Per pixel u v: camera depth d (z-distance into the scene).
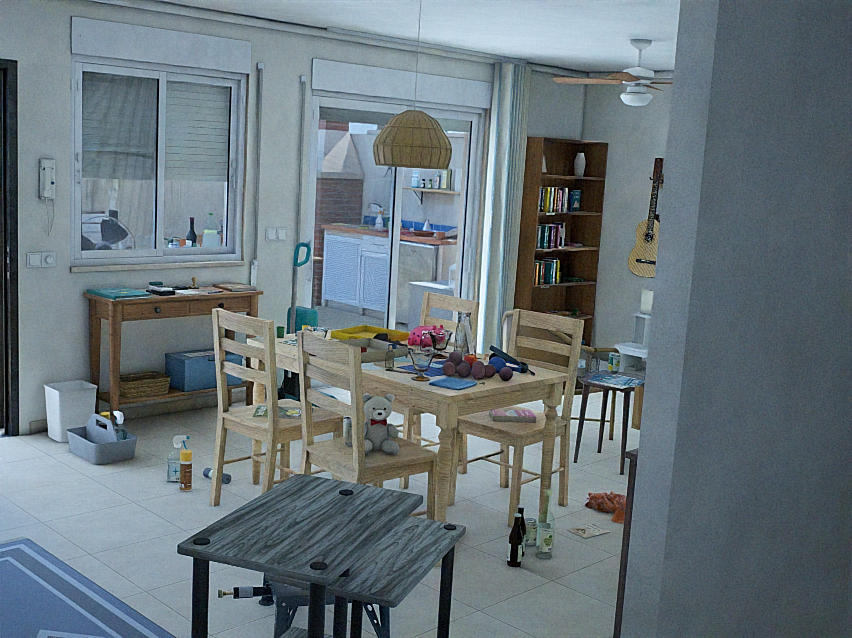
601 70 8.621
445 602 2.441
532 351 6.096
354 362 3.939
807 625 3.196
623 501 5.008
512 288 8.367
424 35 6.862
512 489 4.751
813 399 2.961
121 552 4.215
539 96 8.511
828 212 2.838
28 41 5.457
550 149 8.688
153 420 6.232
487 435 4.841
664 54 7.142
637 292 8.698
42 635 3.462
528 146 8.217
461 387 4.209
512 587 4.098
